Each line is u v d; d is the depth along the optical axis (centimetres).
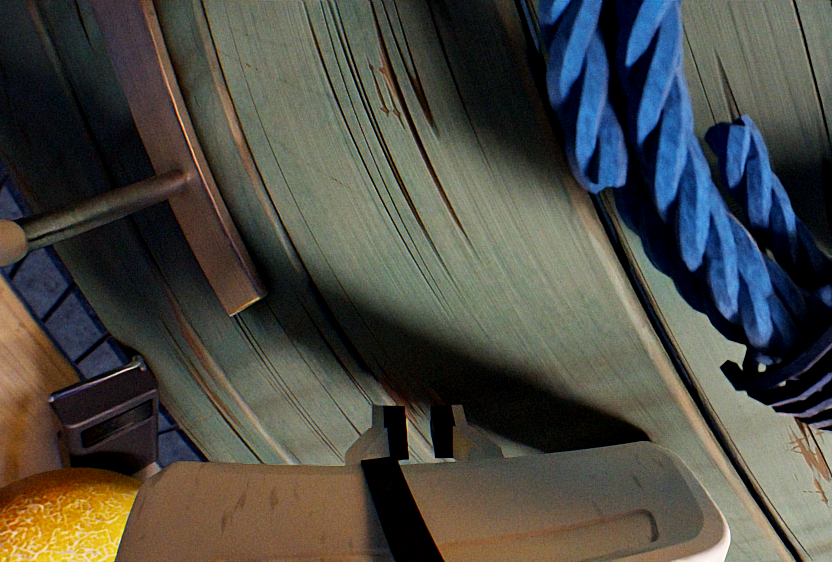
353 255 13.8
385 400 16.9
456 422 15.6
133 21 6.3
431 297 15.2
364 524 8.6
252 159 11.5
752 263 9.3
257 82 10.2
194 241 10.7
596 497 14.6
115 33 6.1
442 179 13.6
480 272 15.2
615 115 7.4
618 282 16.4
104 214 5.6
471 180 13.8
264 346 14.4
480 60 12.4
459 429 15.3
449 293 15.3
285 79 10.6
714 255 8.5
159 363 12.7
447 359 16.4
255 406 15.6
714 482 21.3
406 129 12.6
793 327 9.6
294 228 12.8
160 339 12.3
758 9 13.5
